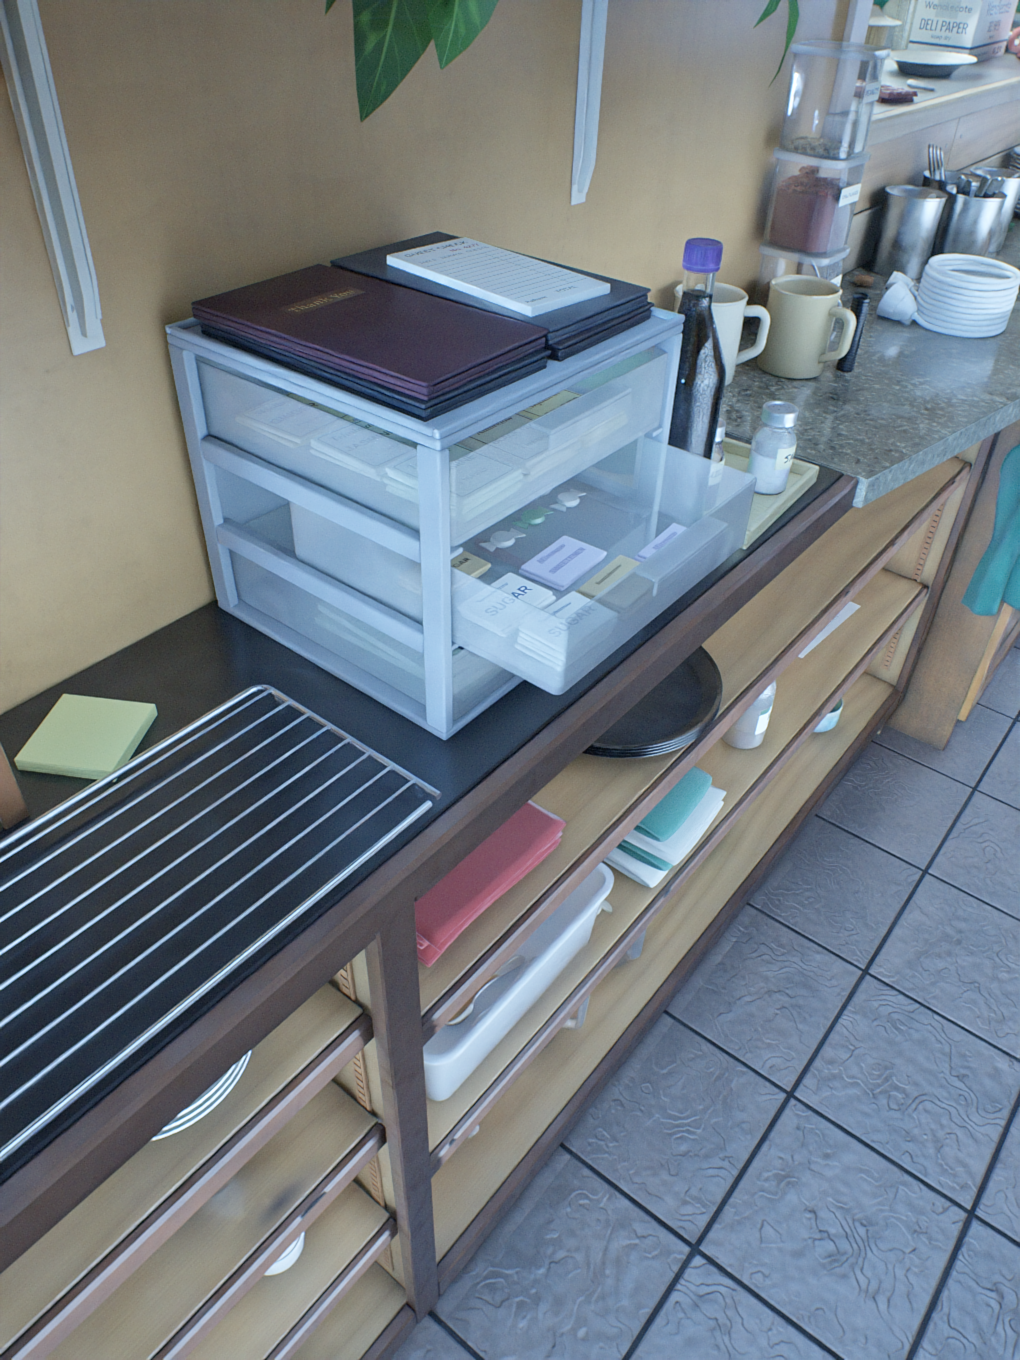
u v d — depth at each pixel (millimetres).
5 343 643
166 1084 532
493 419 623
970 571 1989
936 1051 1650
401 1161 927
